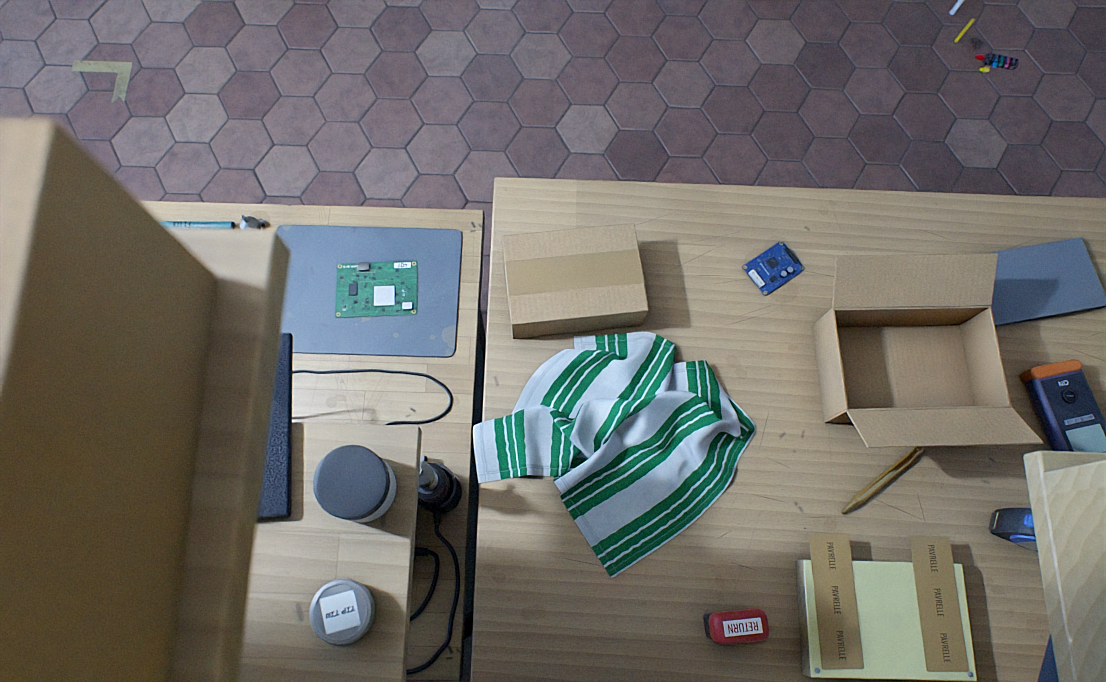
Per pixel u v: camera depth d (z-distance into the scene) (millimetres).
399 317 1086
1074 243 1021
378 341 1075
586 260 946
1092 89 2167
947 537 892
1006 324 997
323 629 531
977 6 2239
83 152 173
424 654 964
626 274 942
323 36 2162
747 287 1005
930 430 858
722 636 821
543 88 2128
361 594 538
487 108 2106
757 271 1009
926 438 847
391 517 571
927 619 866
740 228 1029
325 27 2170
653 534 913
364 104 2102
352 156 2056
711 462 926
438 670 959
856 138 2105
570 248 950
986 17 2229
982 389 947
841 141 2102
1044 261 1013
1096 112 2146
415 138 2075
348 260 1108
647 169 2064
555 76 2140
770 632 886
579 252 949
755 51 2178
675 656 877
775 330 990
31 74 2107
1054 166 2095
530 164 2060
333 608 535
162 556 210
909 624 865
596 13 2206
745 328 990
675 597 895
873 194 1048
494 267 1005
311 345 1071
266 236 253
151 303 205
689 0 2223
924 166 2086
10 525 148
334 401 1053
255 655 542
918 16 2225
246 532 234
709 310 995
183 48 2141
